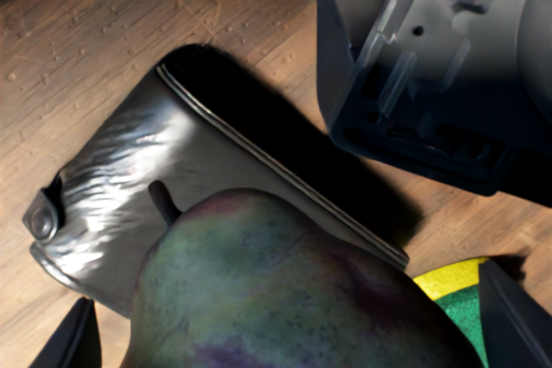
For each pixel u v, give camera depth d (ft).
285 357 0.595
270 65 1.395
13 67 1.261
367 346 0.601
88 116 1.329
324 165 1.506
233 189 0.693
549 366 0.525
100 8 1.268
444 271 1.674
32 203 1.279
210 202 0.680
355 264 0.648
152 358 0.627
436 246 1.663
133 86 1.333
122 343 1.517
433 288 1.646
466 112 0.869
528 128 0.883
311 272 0.633
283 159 1.376
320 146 1.487
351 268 0.644
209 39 1.343
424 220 1.628
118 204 1.254
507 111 0.873
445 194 1.619
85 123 1.332
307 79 1.427
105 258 1.278
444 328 0.636
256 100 1.412
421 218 1.624
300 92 1.432
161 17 1.304
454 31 0.835
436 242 1.659
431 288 1.647
